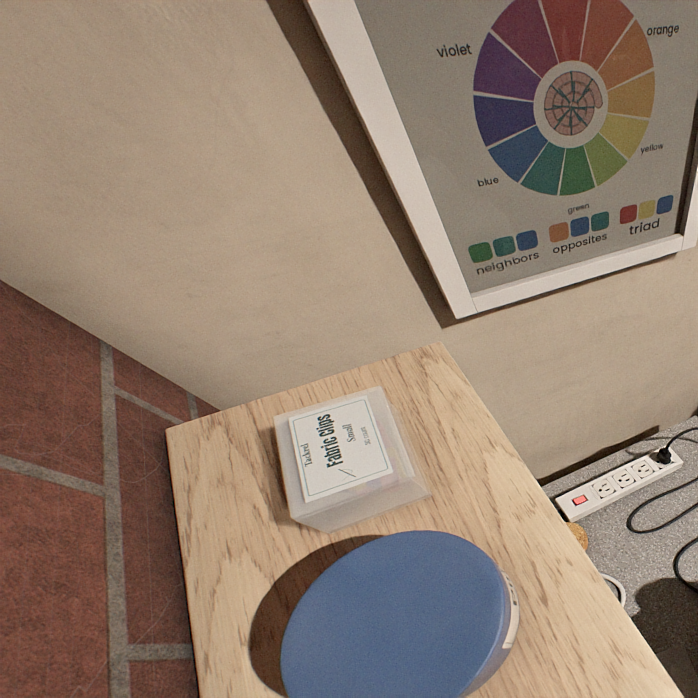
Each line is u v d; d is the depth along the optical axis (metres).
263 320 0.356
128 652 0.200
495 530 0.270
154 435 0.302
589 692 0.220
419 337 0.453
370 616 0.193
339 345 0.412
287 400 0.326
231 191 0.278
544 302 0.504
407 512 0.275
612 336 0.632
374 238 0.348
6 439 0.206
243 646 0.228
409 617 0.193
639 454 0.859
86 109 0.222
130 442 0.277
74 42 0.204
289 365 0.403
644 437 1.057
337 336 0.403
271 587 0.246
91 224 0.258
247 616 0.236
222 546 0.259
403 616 0.194
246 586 0.246
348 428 0.268
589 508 0.752
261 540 0.262
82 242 0.263
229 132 0.256
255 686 0.217
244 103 0.249
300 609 0.193
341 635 0.188
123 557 0.226
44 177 0.234
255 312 0.348
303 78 0.253
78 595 0.195
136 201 0.260
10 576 0.175
